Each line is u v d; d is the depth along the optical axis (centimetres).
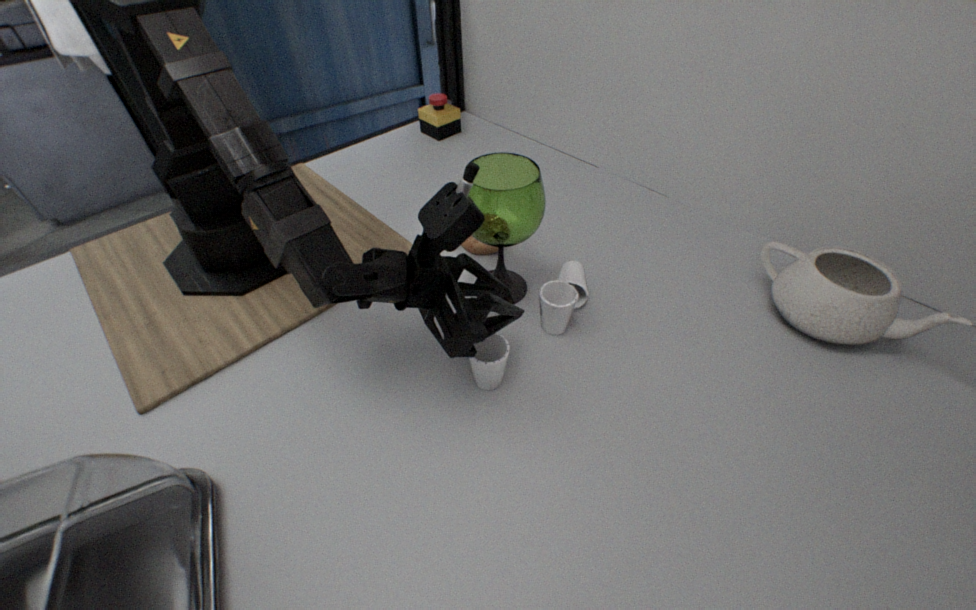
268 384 51.2
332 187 80.9
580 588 36.3
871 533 38.9
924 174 52.0
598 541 38.8
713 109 65.6
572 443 45.4
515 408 48.4
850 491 41.5
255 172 33.7
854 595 35.6
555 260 66.3
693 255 66.6
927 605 35.1
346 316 58.8
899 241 57.0
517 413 47.9
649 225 72.3
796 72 56.1
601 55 74.3
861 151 55.3
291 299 59.9
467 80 101.4
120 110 220.2
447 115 93.5
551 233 71.2
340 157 91.2
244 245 61.1
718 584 36.3
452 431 46.5
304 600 36.0
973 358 52.2
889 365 51.6
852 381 50.2
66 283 64.4
